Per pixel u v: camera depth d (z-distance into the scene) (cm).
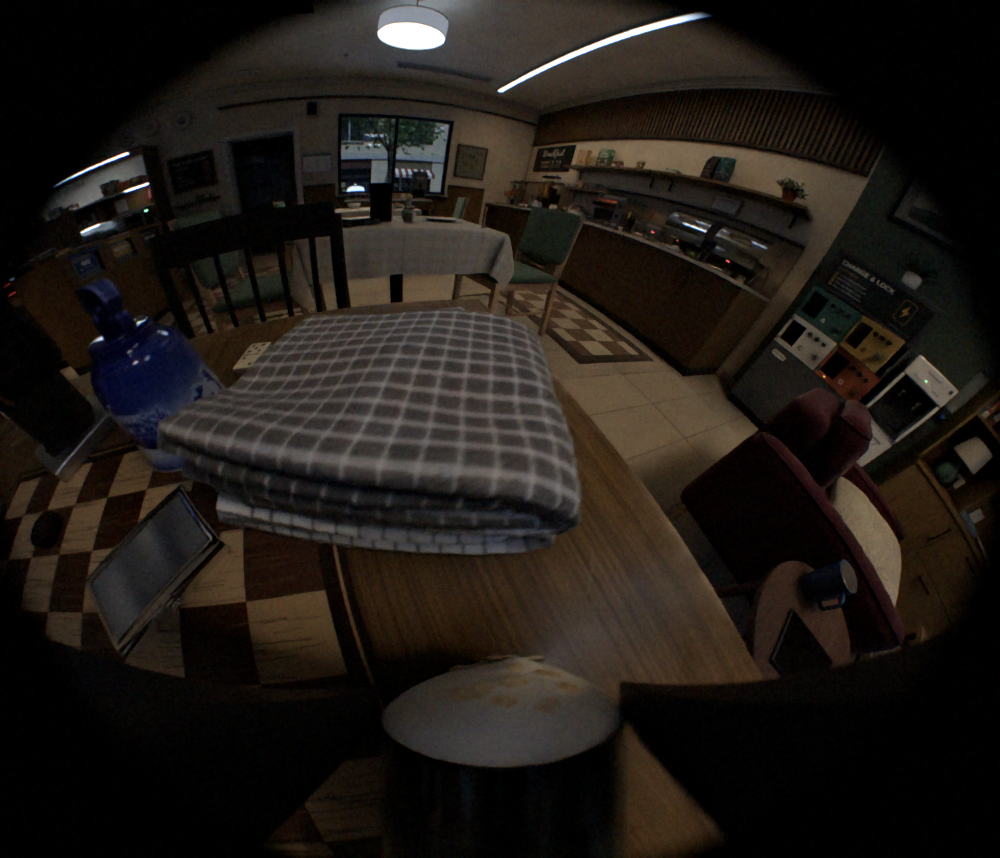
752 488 56.1
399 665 8.8
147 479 10.9
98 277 69.0
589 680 9.1
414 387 11.1
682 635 10.8
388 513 8.9
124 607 5.4
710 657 9.7
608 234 197.4
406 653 9.3
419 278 243.0
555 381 24.2
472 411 10.8
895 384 68.6
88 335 77.6
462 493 7.8
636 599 12.2
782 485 48.4
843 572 27.3
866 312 71.2
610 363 177.0
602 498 16.6
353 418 9.1
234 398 9.5
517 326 16.2
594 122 185.3
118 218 119.1
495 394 11.5
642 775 5.3
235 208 220.2
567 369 160.4
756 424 164.3
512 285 137.6
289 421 8.3
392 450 7.9
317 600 10.0
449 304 32.8
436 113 213.7
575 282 259.0
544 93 175.5
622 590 12.6
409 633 9.9
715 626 11.0
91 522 7.5
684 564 13.9
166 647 5.7
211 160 145.2
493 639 10.3
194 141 110.1
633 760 6.0
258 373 11.4
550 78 136.3
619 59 78.4
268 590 9.6
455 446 8.6
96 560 6.4
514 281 133.6
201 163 140.4
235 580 9.4
